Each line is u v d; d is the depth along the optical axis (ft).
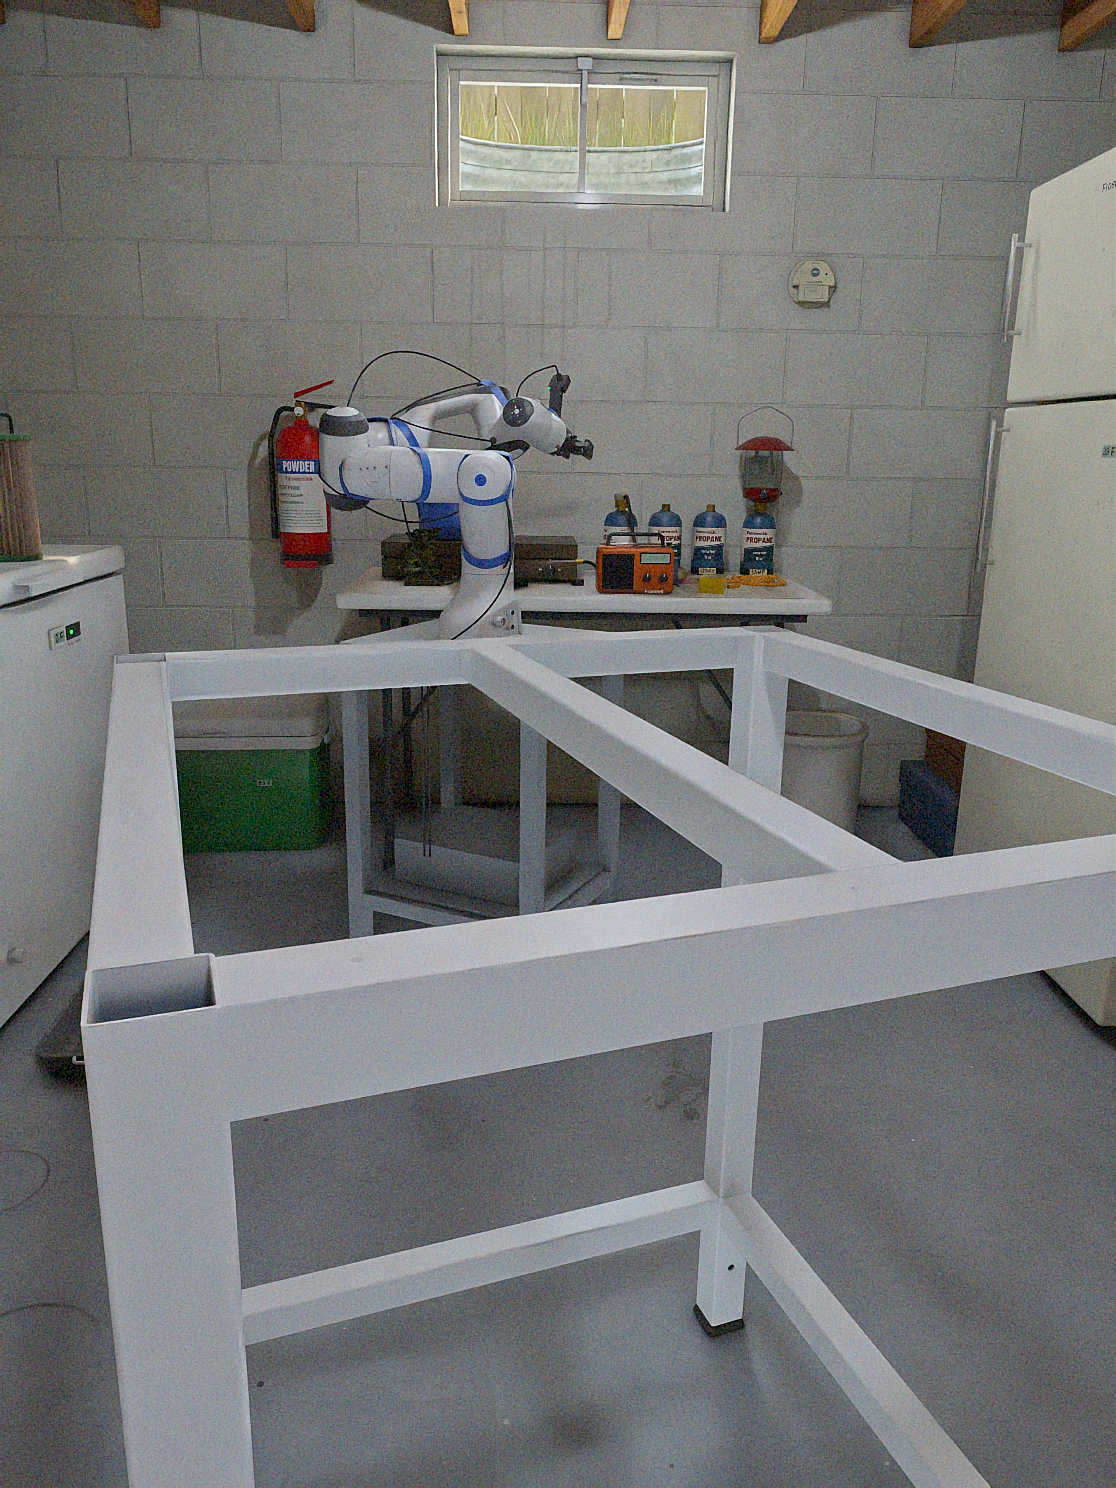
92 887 7.959
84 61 9.525
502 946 1.384
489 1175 5.539
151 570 10.660
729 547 10.721
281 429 10.347
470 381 10.273
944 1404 4.248
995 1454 4.039
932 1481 3.234
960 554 10.786
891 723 11.215
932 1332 4.596
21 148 9.689
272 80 9.593
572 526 10.637
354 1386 4.285
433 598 8.725
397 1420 4.139
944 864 1.685
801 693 11.114
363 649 3.375
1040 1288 4.849
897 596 10.880
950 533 10.731
